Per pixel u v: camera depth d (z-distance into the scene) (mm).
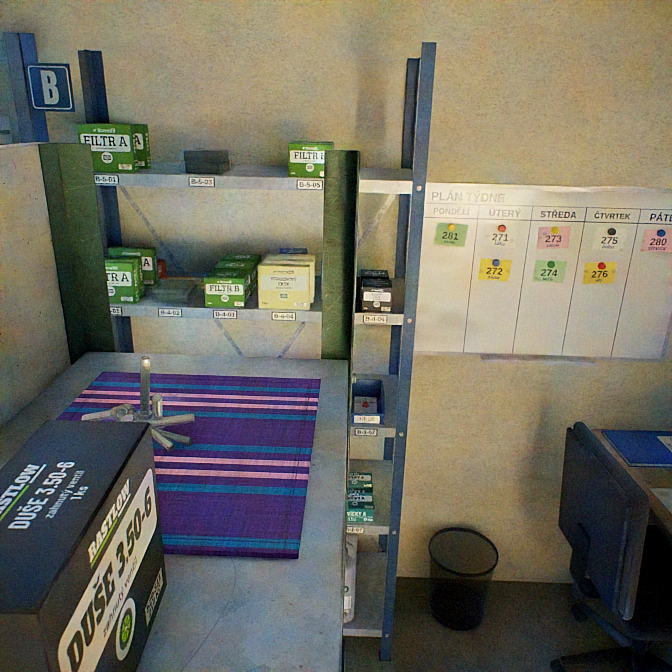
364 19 1724
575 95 1780
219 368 610
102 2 1728
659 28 1711
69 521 219
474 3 1702
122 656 257
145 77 1797
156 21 1742
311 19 1728
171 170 1607
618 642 2057
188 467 431
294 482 417
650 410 2147
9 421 496
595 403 2144
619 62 1745
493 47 1741
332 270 608
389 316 1618
